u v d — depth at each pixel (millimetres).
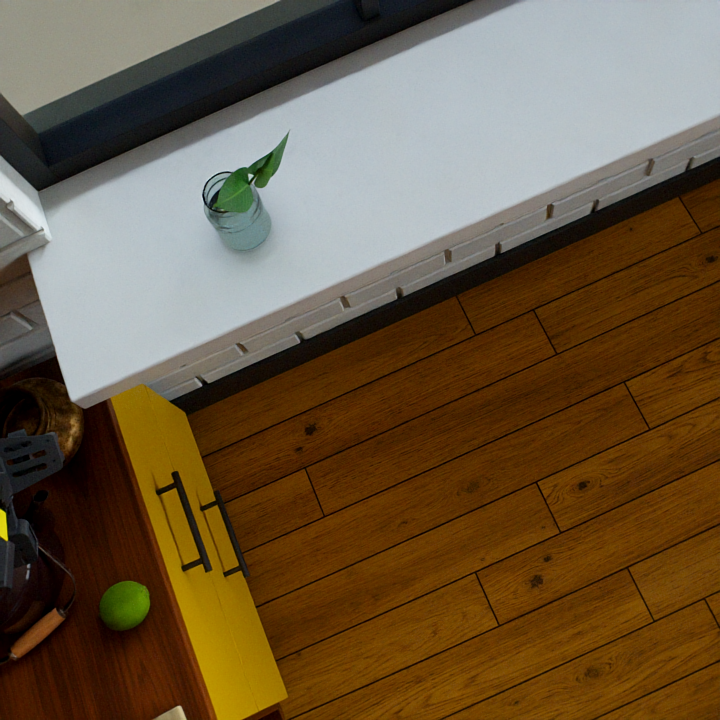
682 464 1662
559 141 1023
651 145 1010
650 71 1037
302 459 1760
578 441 1702
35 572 1093
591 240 1830
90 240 1060
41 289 1047
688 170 1746
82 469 1221
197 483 1579
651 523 1636
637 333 1755
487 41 1079
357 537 1697
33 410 1236
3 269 1078
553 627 1599
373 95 1074
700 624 1569
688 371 1717
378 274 1026
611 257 1813
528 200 1009
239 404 1813
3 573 785
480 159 1028
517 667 1585
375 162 1044
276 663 1640
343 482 1734
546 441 1709
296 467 1756
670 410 1698
